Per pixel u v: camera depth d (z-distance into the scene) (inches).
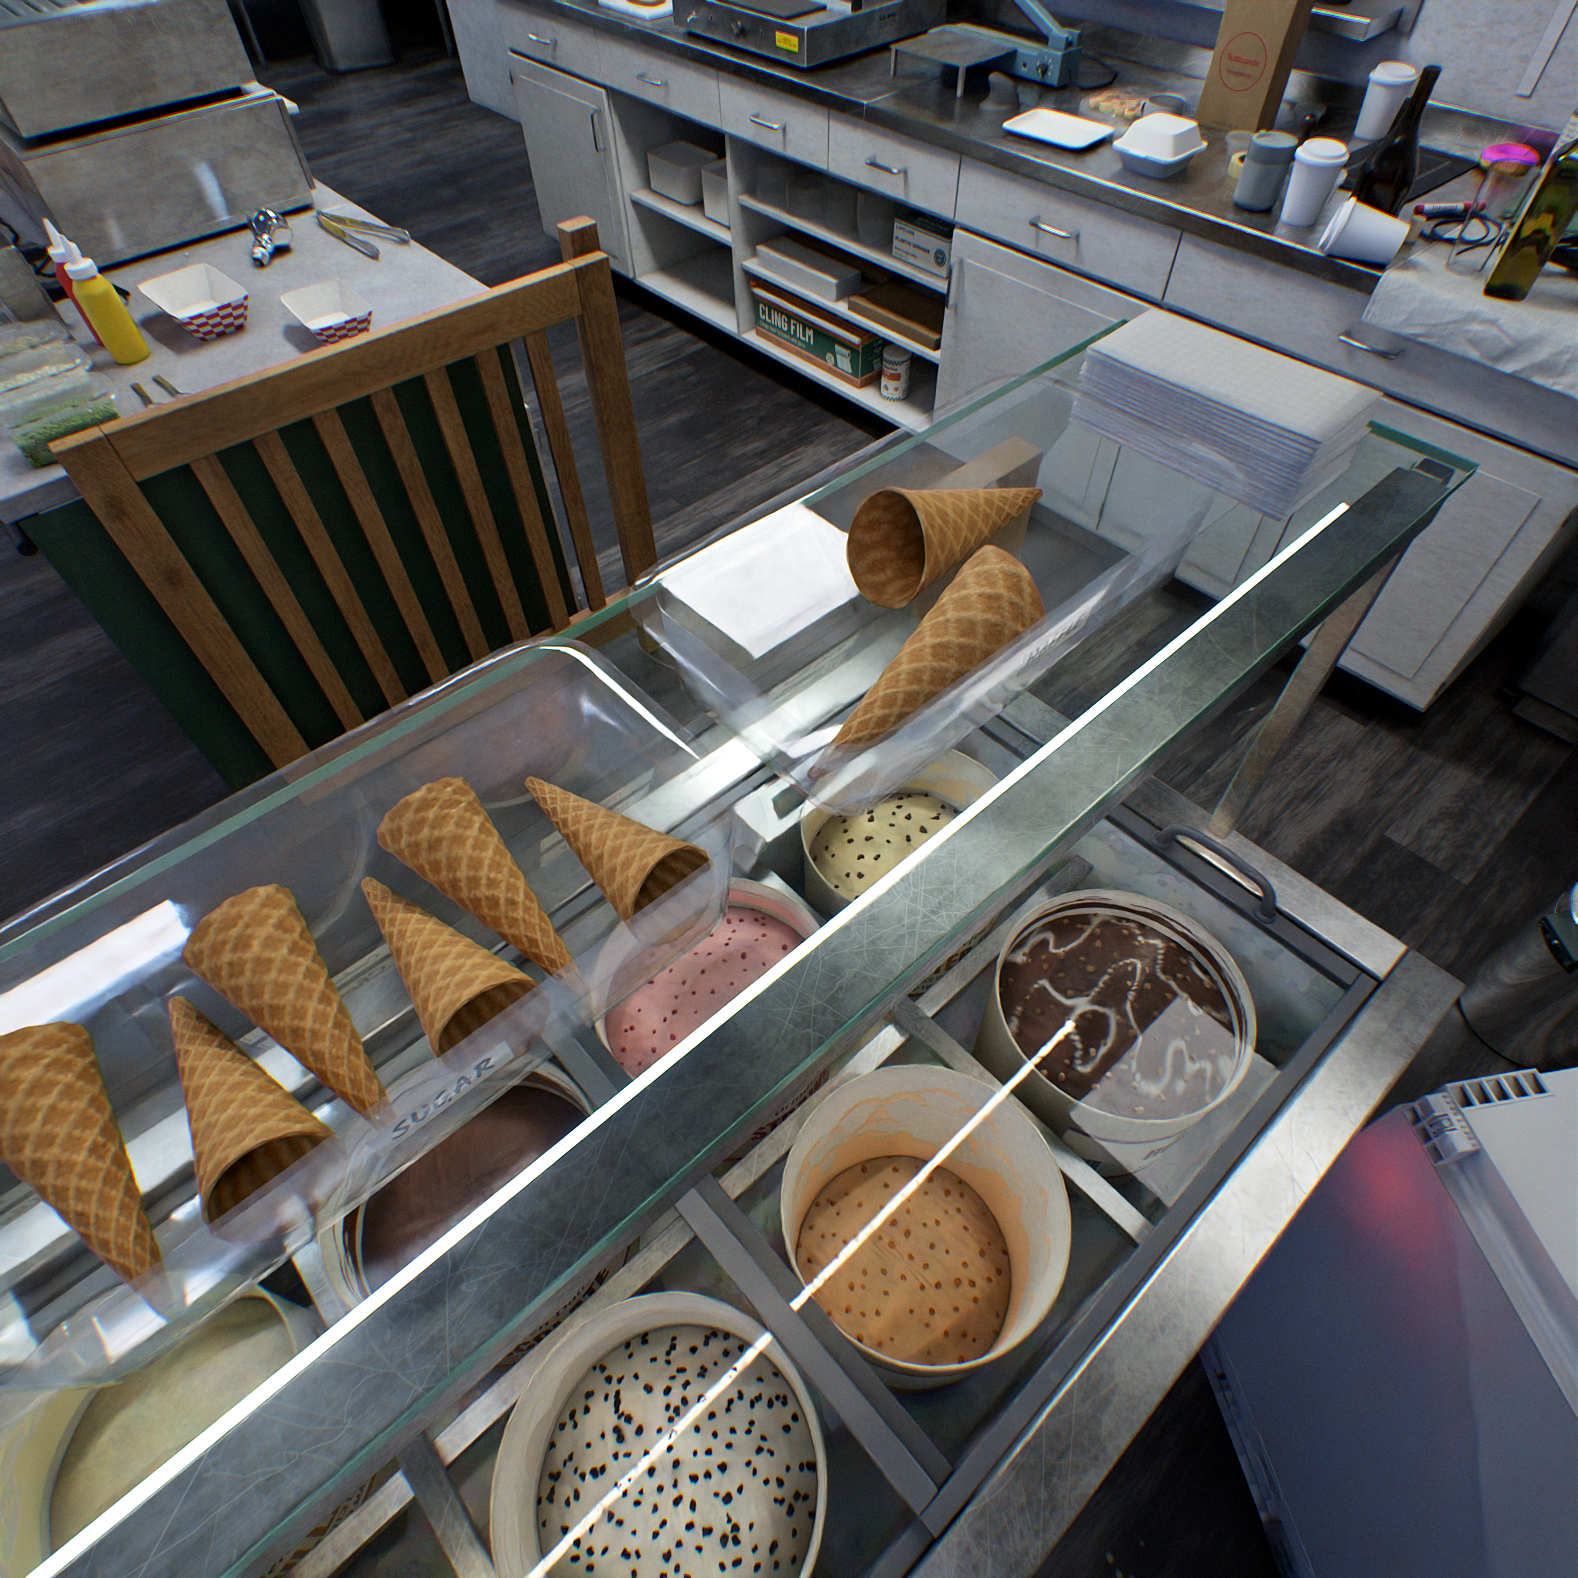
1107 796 18.30
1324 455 22.65
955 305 95.44
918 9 100.45
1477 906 75.27
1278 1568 50.43
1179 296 78.16
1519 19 74.40
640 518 81.41
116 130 66.17
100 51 63.34
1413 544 74.87
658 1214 14.82
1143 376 23.85
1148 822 38.79
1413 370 68.36
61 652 96.95
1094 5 96.72
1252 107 81.11
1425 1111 33.97
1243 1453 52.84
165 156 68.75
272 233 70.30
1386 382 70.10
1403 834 79.69
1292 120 85.02
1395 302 66.11
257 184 73.42
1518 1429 31.62
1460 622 75.53
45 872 80.08
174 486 58.33
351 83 209.43
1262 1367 48.20
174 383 60.22
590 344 68.29
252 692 67.55
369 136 188.49
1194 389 23.24
